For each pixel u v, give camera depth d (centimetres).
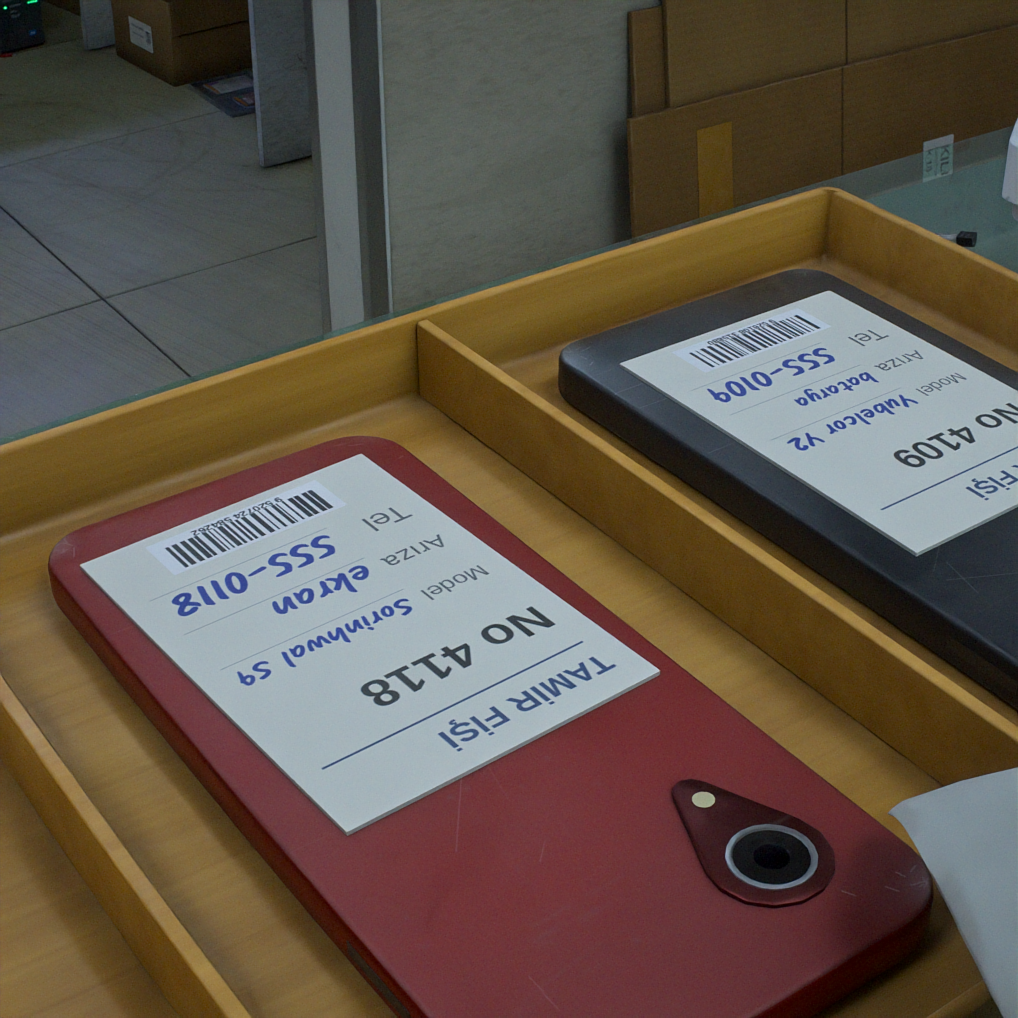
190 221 278.8
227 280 260.4
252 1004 23.7
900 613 30.3
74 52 353.4
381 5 165.2
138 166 299.1
